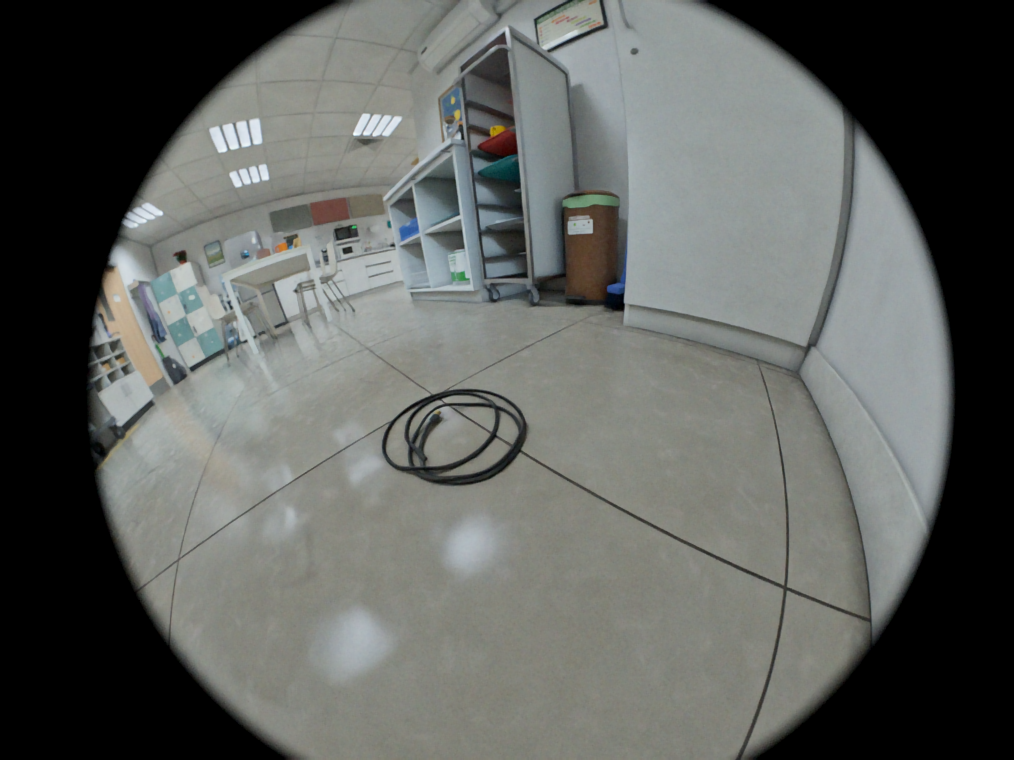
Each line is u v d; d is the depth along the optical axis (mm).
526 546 207
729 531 178
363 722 63
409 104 1531
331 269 1963
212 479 257
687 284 534
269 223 2504
